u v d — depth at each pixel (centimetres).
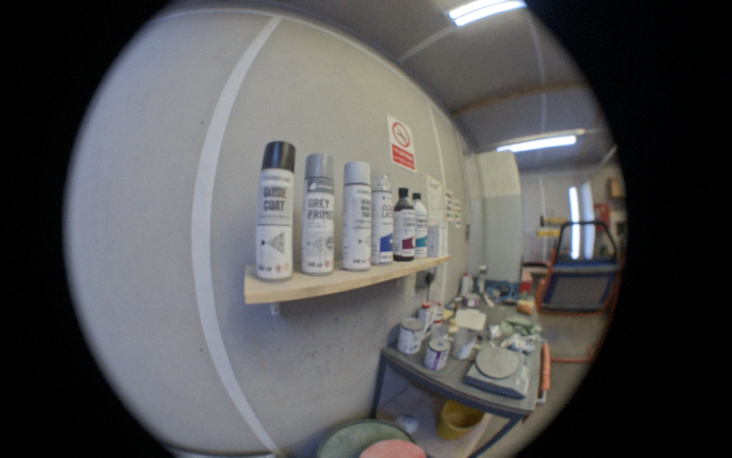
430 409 51.4
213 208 31.3
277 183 24.7
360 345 54.1
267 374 34.5
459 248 110.8
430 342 47.6
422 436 32.8
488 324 59.1
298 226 43.4
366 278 30.0
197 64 21.5
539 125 80.0
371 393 58.0
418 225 49.7
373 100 62.1
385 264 39.8
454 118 138.8
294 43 40.0
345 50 54.7
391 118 67.7
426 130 88.5
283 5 32.2
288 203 26.3
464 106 114.6
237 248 34.4
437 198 88.2
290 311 40.9
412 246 44.6
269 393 33.3
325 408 43.6
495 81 66.8
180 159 25.4
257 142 36.9
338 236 50.2
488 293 91.2
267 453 21.9
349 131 53.8
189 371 20.8
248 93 33.9
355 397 52.4
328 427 42.9
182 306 24.7
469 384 28.1
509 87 63.4
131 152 14.9
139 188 18.4
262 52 33.7
